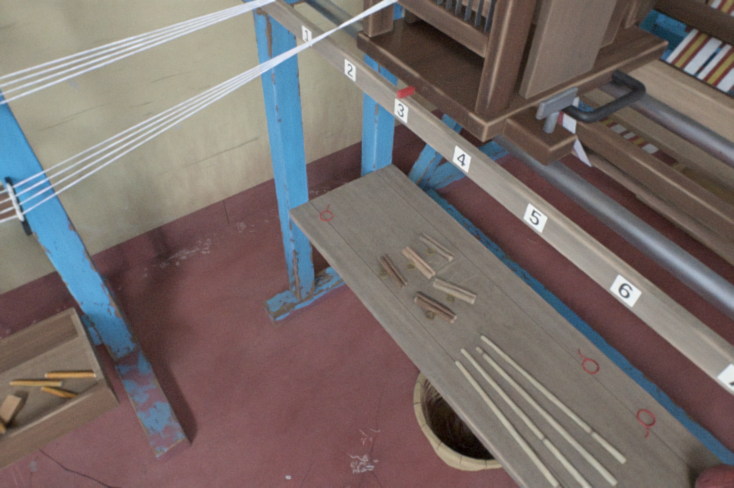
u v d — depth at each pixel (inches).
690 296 58.28
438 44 24.41
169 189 55.41
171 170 54.09
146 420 45.50
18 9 37.73
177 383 49.94
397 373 51.27
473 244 42.38
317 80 57.97
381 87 24.27
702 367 16.22
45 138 44.58
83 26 40.97
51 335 42.55
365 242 42.20
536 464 30.98
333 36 55.56
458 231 43.26
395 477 44.90
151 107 48.53
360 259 41.05
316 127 62.24
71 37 40.95
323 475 44.84
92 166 48.70
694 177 70.89
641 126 55.63
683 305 57.45
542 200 19.32
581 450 31.44
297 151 40.81
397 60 23.43
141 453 45.58
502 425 32.67
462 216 61.81
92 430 46.75
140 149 50.53
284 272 58.96
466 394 33.96
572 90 19.39
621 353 53.35
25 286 52.35
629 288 17.28
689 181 34.83
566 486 30.37
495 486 44.61
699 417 49.06
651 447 31.97
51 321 41.68
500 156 70.29
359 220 43.76
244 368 51.16
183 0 44.24
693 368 52.42
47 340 42.63
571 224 18.57
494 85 19.59
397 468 45.39
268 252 60.78
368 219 43.87
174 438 44.56
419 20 25.89
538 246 62.51
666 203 41.68
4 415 38.74
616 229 19.12
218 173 57.92
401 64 23.27
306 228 43.02
